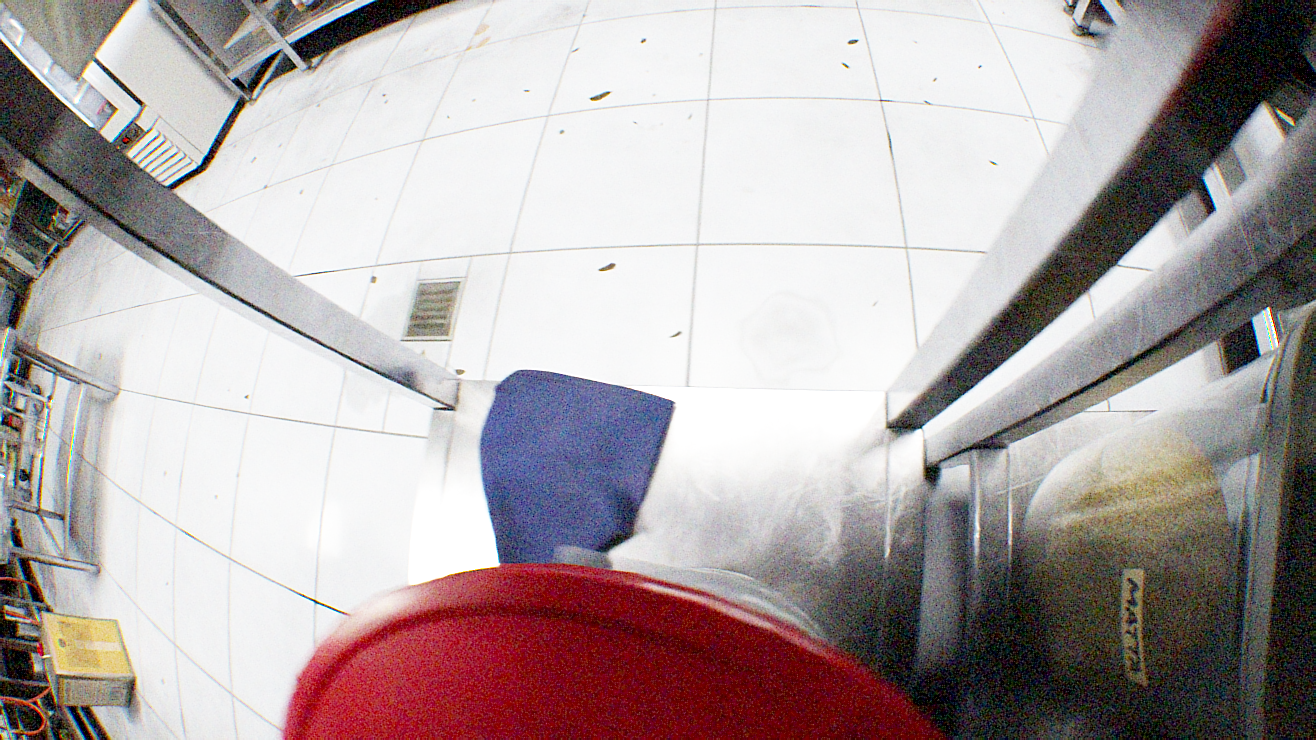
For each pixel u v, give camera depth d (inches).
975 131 31.45
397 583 27.31
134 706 25.60
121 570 31.65
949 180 30.42
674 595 5.72
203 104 46.03
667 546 18.52
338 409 32.02
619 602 5.73
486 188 35.87
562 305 31.47
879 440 18.57
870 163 31.61
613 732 5.31
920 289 28.39
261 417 33.20
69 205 4.73
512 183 35.55
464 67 42.29
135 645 28.25
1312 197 2.87
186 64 40.08
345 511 29.37
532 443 20.26
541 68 39.84
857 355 27.76
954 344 11.36
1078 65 32.64
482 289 32.88
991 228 28.93
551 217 33.85
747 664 5.32
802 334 28.61
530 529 19.30
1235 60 2.31
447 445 21.10
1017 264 7.81
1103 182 4.90
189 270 8.48
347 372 32.79
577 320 30.97
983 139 31.15
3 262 72.96
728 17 38.62
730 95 35.22
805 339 28.49
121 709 25.45
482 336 31.71
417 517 20.26
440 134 39.23
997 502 17.06
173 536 31.44
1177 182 4.26
